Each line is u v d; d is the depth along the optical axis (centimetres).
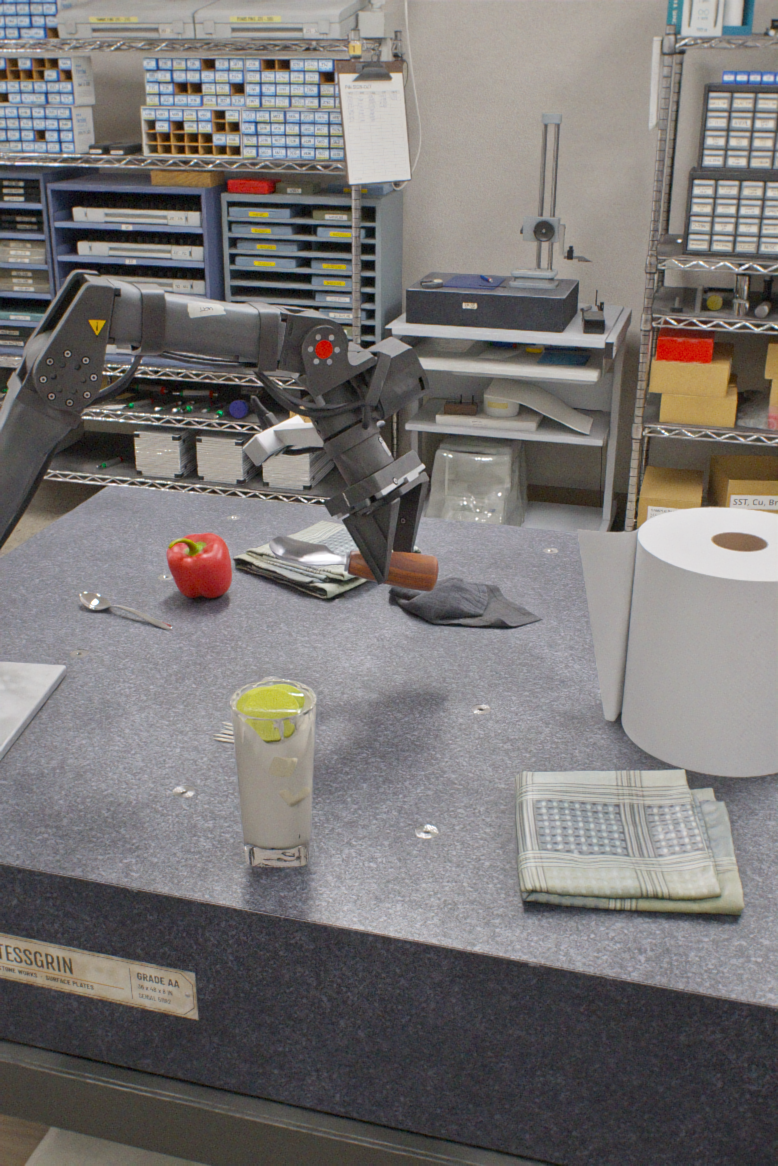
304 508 186.5
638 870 102.5
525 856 104.1
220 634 147.1
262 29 346.4
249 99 352.7
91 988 108.8
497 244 409.7
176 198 395.2
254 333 123.9
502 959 95.6
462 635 147.1
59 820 111.9
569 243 403.4
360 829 110.9
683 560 115.4
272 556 163.5
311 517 183.1
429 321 366.7
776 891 103.0
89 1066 114.9
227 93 355.0
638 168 389.1
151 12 352.1
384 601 155.9
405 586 136.3
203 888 103.1
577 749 123.6
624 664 127.9
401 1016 100.6
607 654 127.1
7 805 114.1
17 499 122.0
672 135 365.2
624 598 124.7
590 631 148.2
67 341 116.0
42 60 372.0
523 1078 99.6
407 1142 107.1
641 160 387.9
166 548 171.7
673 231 393.4
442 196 408.6
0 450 119.3
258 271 399.3
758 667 114.4
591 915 100.1
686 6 315.5
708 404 352.6
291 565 161.5
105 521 181.2
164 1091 112.2
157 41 351.6
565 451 430.2
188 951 104.1
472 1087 101.4
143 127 365.0
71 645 144.2
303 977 101.8
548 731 126.8
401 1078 103.1
